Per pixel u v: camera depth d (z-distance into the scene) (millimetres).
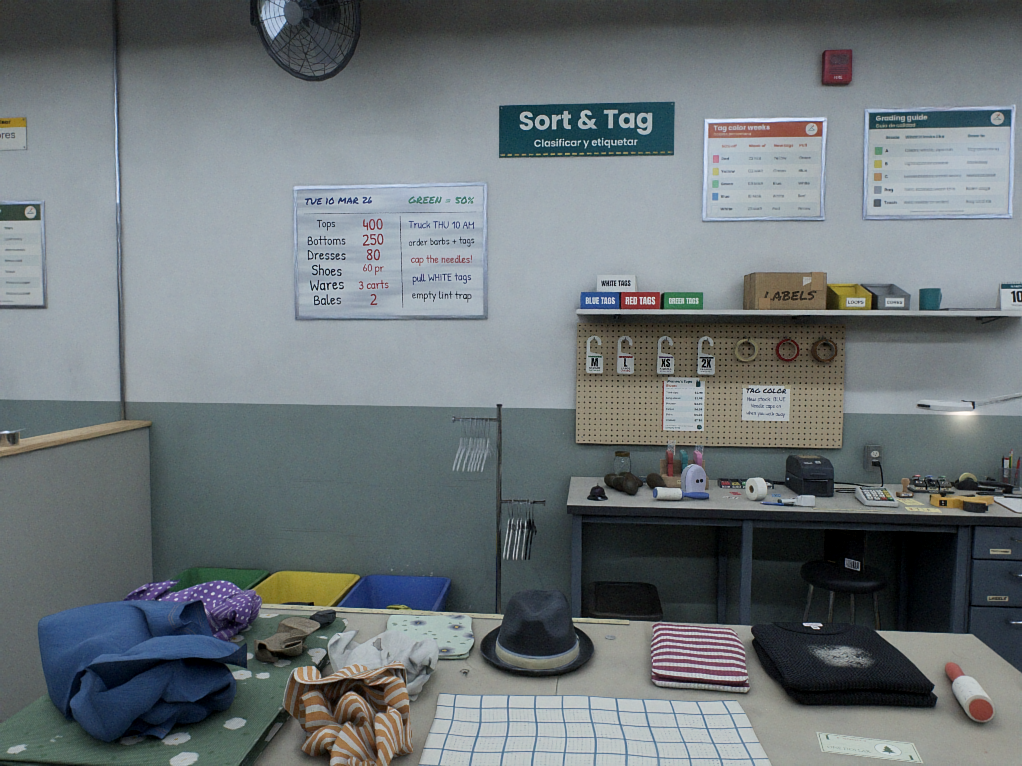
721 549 3576
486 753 1279
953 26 3397
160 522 3928
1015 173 3408
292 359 3804
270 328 3806
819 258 3517
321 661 1600
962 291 3462
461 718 1395
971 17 3387
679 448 3635
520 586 3754
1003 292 3322
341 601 3410
